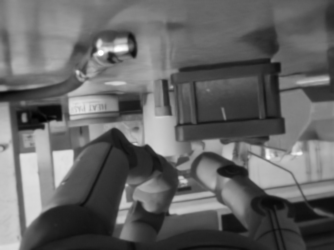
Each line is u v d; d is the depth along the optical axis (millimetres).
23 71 217
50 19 117
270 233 107
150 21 129
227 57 229
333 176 4304
